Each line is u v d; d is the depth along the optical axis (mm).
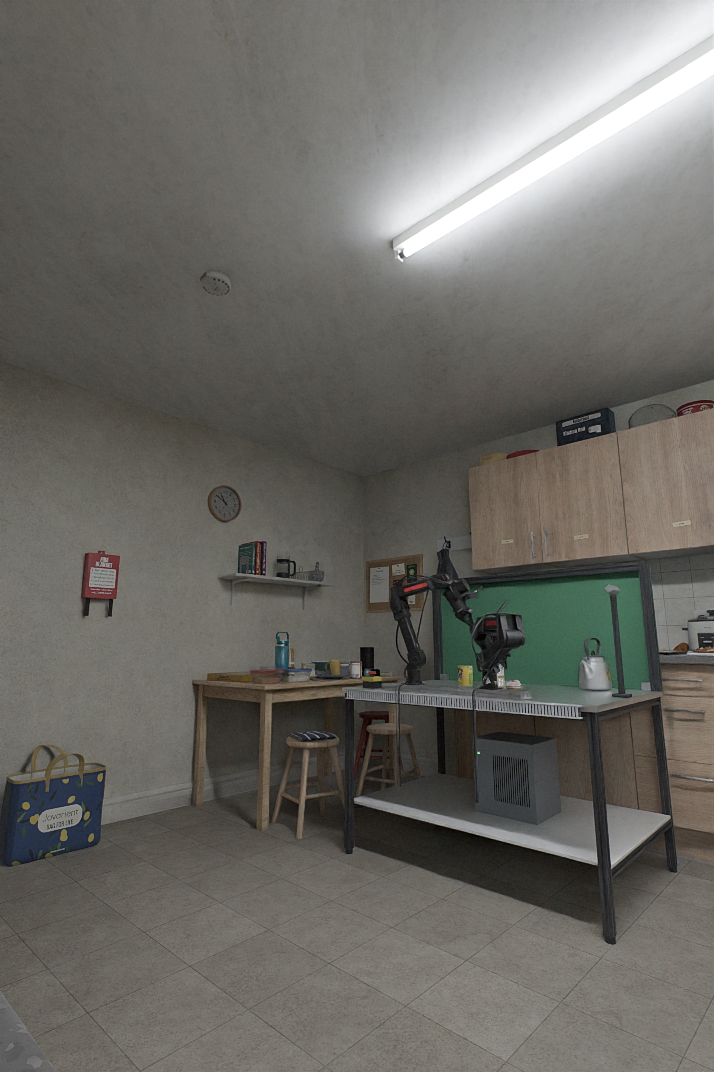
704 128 1632
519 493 3586
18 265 2218
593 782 1914
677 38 1389
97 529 3220
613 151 1708
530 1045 1354
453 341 2779
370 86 1508
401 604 2598
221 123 1615
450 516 4304
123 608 3269
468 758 3262
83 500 3184
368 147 1693
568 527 3331
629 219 1982
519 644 2077
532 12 1332
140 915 2005
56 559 3037
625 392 3346
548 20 1349
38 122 1611
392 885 2252
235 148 1696
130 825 3002
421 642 4322
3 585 2836
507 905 2079
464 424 3831
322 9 1325
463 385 3253
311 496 4508
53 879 2313
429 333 2708
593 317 2576
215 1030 1408
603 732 2774
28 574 2927
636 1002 1516
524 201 1900
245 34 1379
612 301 2456
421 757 4170
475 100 1547
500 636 2091
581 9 1325
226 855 2574
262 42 1397
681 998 1533
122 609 3264
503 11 1329
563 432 3586
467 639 3259
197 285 2343
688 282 2328
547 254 2159
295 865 2457
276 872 2382
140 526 3413
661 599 3201
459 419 3745
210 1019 1449
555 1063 1296
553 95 1533
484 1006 1500
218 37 1386
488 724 3206
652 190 1855
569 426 3563
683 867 2430
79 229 2026
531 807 2314
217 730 3608
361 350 2864
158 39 1390
